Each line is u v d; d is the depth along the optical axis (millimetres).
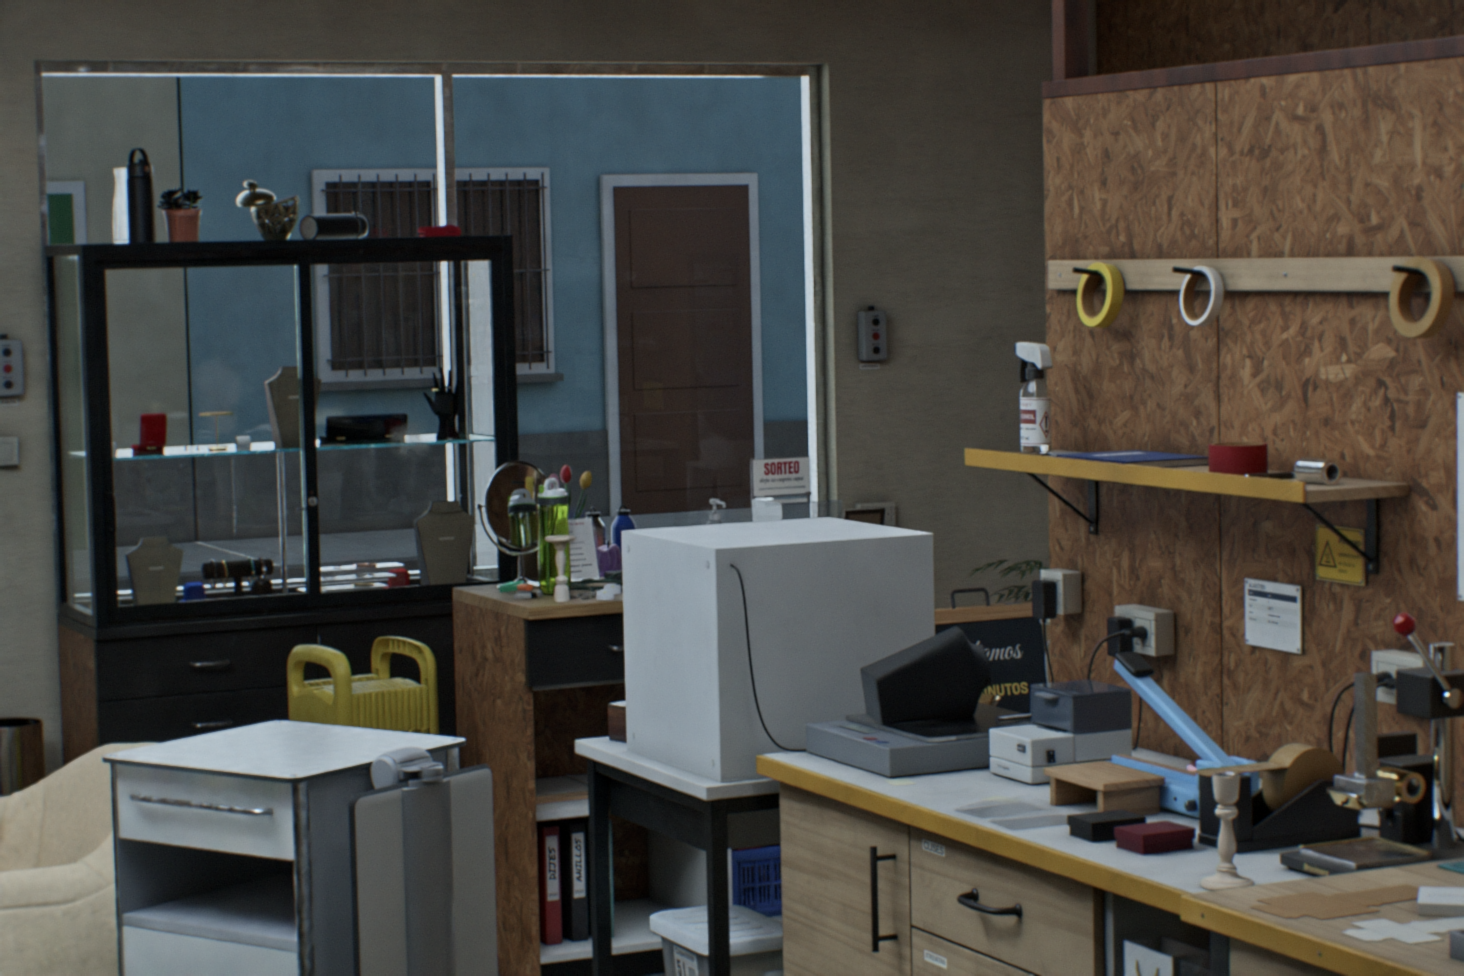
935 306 9515
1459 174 4355
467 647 7360
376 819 4940
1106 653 5273
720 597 5201
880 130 9395
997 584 9673
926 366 9515
